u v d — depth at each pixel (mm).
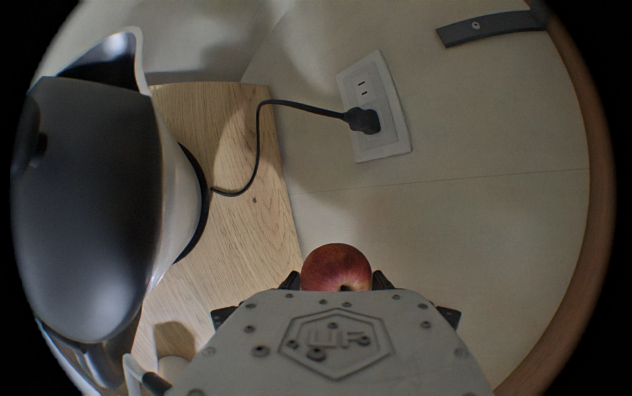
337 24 159
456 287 125
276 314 63
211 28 206
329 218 262
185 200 82
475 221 109
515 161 71
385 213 186
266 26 254
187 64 282
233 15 194
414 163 148
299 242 348
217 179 239
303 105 128
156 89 164
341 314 62
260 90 285
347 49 165
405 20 100
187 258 201
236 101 256
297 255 323
